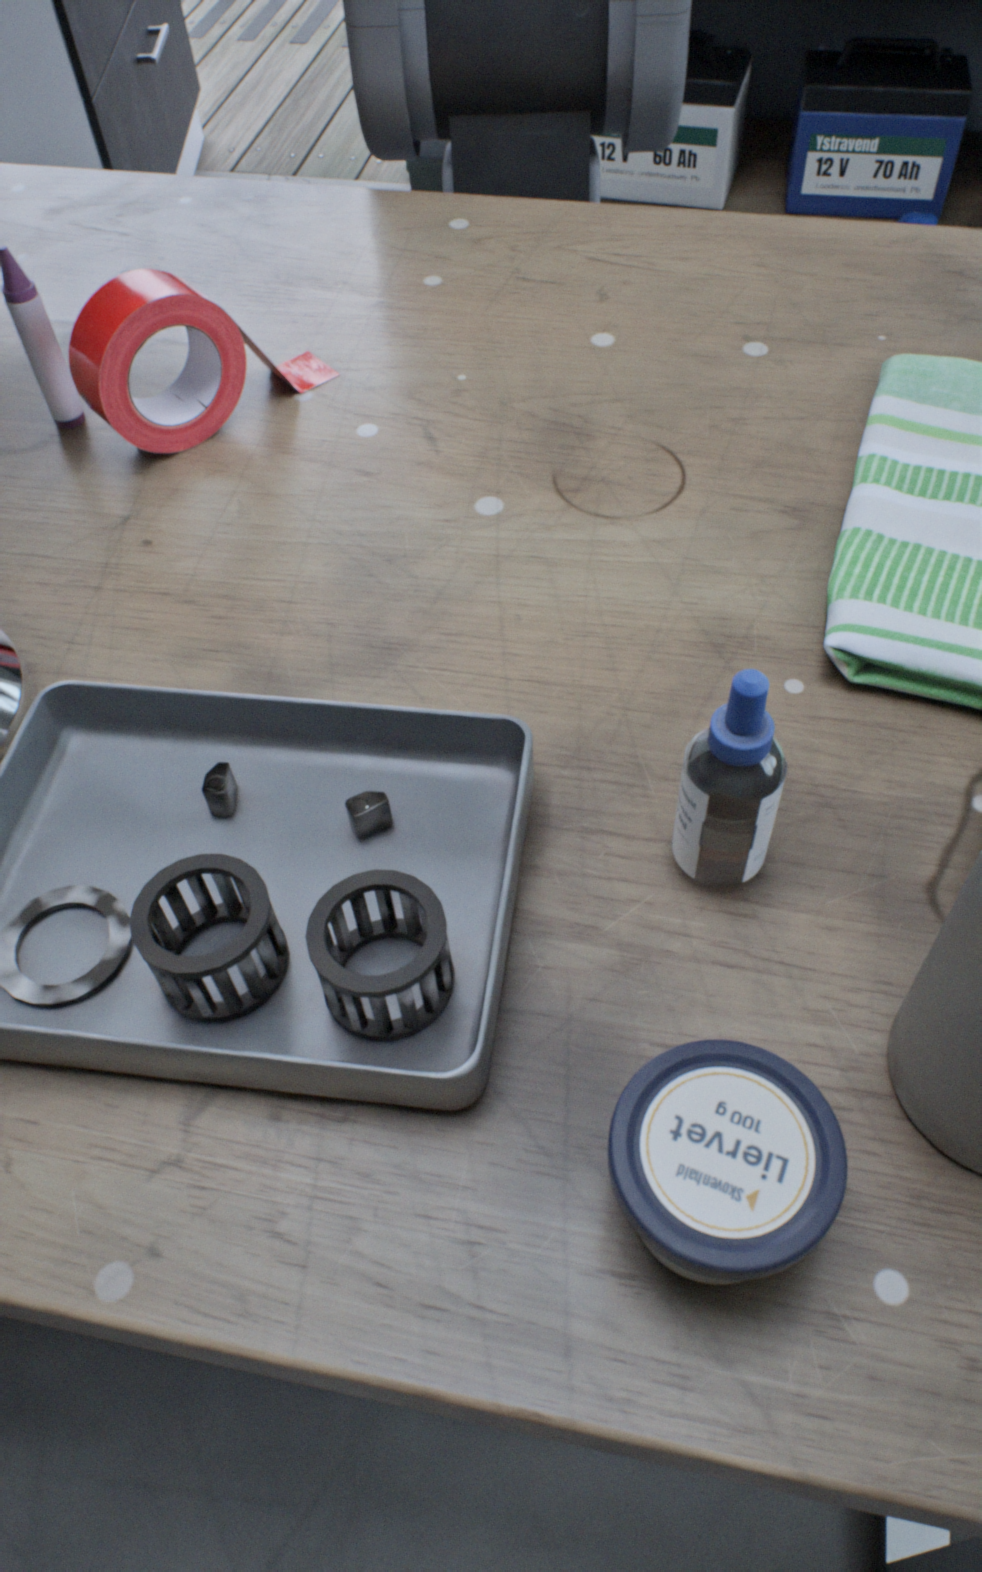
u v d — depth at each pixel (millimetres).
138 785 460
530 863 435
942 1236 348
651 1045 389
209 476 584
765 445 585
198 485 580
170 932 401
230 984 380
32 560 549
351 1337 336
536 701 484
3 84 1795
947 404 583
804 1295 339
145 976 407
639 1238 351
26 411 623
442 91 758
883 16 1928
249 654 506
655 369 628
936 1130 356
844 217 1823
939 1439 316
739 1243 304
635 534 547
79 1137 376
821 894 423
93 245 731
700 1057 335
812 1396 323
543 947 413
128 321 534
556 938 415
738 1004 397
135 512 568
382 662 501
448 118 779
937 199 1776
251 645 510
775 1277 343
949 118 1686
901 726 470
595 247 709
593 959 409
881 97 1678
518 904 424
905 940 410
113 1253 353
